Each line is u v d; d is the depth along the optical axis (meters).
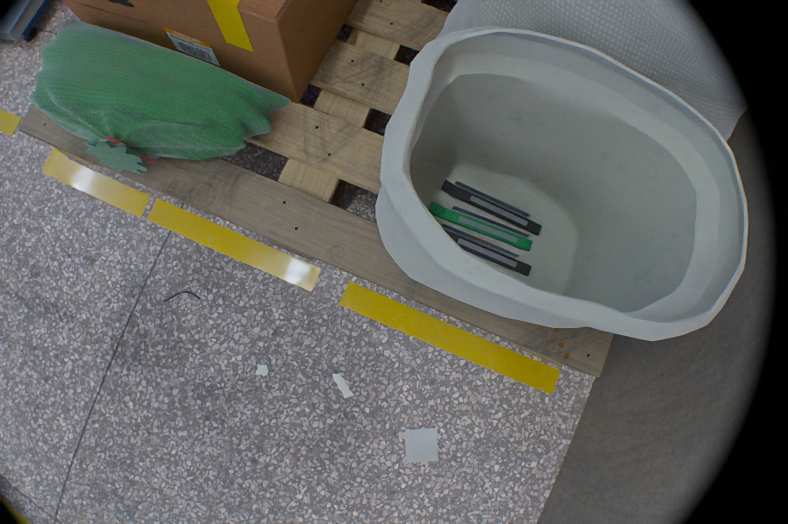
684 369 0.489
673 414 0.474
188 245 0.723
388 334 0.700
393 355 0.695
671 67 0.318
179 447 0.672
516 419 0.679
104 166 0.611
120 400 0.684
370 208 0.733
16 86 0.777
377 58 0.635
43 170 0.746
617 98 0.345
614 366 0.647
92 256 0.721
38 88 0.527
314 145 0.613
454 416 0.680
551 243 0.585
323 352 0.696
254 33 0.471
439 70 0.349
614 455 0.551
